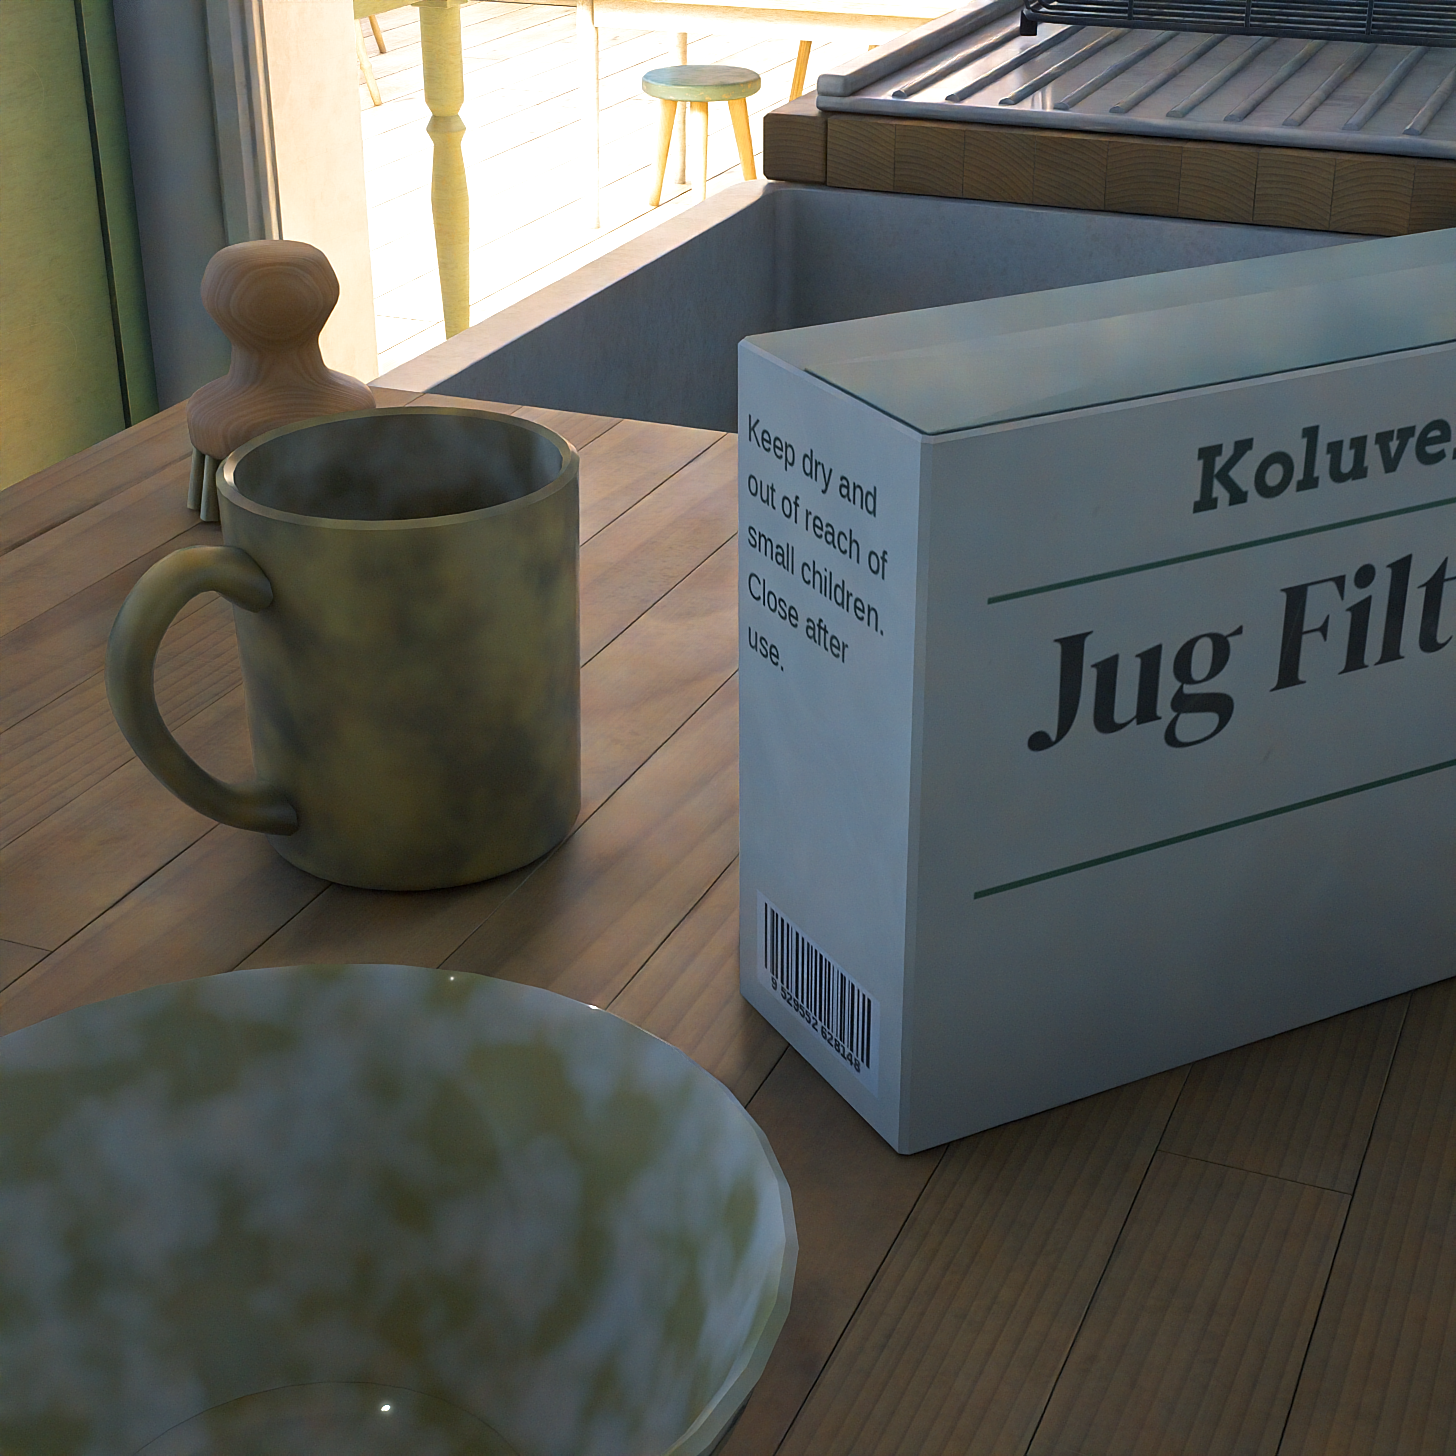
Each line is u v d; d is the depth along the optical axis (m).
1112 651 0.439
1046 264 1.367
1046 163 1.352
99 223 2.917
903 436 0.406
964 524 0.411
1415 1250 0.439
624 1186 0.380
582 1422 0.371
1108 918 0.466
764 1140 0.355
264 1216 0.399
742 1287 0.341
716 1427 0.300
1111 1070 0.483
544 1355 0.383
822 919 0.474
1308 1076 0.491
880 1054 0.463
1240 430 0.433
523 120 5.922
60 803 0.604
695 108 4.838
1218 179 1.317
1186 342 0.449
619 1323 0.376
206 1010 0.396
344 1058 0.400
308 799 0.553
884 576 0.422
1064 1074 0.477
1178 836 0.466
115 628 0.525
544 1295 0.387
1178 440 0.426
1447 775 0.497
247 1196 0.399
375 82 6.072
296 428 0.577
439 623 0.527
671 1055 0.376
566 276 1.228
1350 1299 0.427
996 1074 0.468
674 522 0.786
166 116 2.927
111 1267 0.388
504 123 5.889
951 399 0.418
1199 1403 0.402
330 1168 0.401
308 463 0.582
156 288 3.039
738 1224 0.351
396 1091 0.400
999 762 0.436
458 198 3.604
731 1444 0.394
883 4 4.425
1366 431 0.448
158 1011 0.393
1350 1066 0.494
